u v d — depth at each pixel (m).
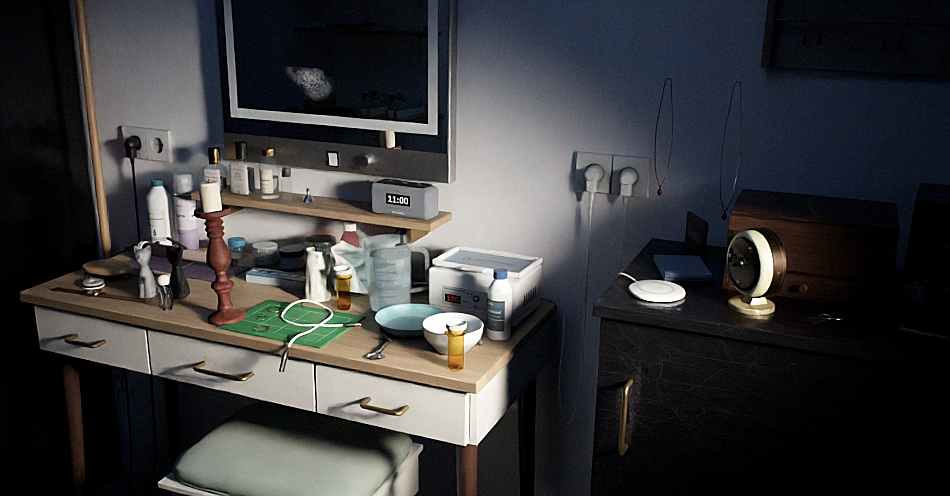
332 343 1.789
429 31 1.938
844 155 1.711
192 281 2.126
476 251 2.005
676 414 1.528
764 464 1.489
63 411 2.512
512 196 2.007
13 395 2.351
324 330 1.843
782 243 1.537
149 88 2.332
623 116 1.860
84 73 2.347
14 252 2.295
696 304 1.523
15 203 2.278
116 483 2.706
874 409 1.394
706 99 1.784
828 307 1.515
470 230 2.072
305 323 1.877
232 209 2.270
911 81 1.633
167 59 2.284
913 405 1.369
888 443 1.399
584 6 1.830
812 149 1.731
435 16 1.923
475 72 1.963
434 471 2.301
